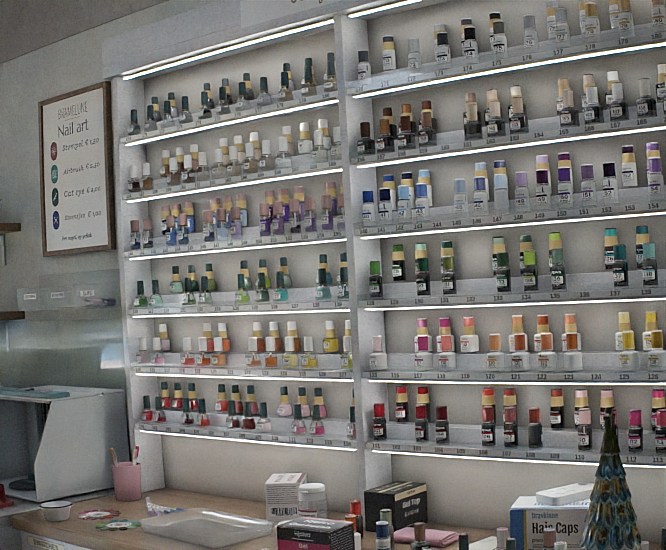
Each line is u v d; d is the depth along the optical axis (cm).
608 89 174.2
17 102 299.8
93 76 274.8
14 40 300.2
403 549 185.7
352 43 207.3
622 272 169.5
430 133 193.6
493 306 194.6
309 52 221.9
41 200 288.7
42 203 288.4
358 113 207.7
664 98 162.7
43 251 288.7
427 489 205.7
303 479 219.9
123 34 246.5
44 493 240.4
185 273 249.5
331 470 221.8
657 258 172.7
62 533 212.3
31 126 294.9
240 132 236.1
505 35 190.4
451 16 198.1
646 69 172.2
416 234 205.6
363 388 205.1
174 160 240.9
